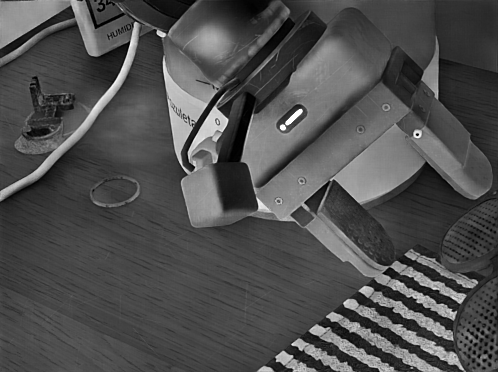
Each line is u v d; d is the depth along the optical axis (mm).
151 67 875
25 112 836
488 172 583
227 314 639
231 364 606
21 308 658
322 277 658
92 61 891
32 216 730
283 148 574
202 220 505
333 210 604
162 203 730
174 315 642
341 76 548
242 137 534
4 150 797
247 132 538
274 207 592
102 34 883
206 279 665
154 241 698
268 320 632
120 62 886
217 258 680
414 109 557
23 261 693
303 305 640
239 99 553
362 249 600
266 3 570
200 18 560
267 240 690
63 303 658
